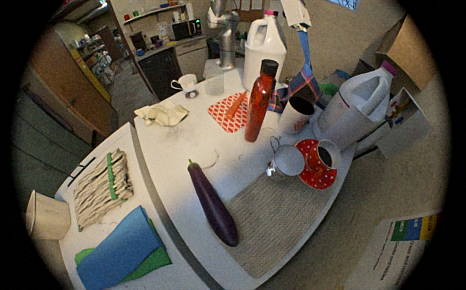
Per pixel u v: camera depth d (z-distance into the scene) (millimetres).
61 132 507
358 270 85
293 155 244
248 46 304
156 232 207
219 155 313
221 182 277
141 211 220
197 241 209
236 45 1462
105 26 2040
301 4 142
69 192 210
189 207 246
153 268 158
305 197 250
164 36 1205
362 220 190
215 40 1623
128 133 351
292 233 211
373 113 161
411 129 117
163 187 266
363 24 381
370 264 72
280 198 252
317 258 218
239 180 280
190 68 1746
